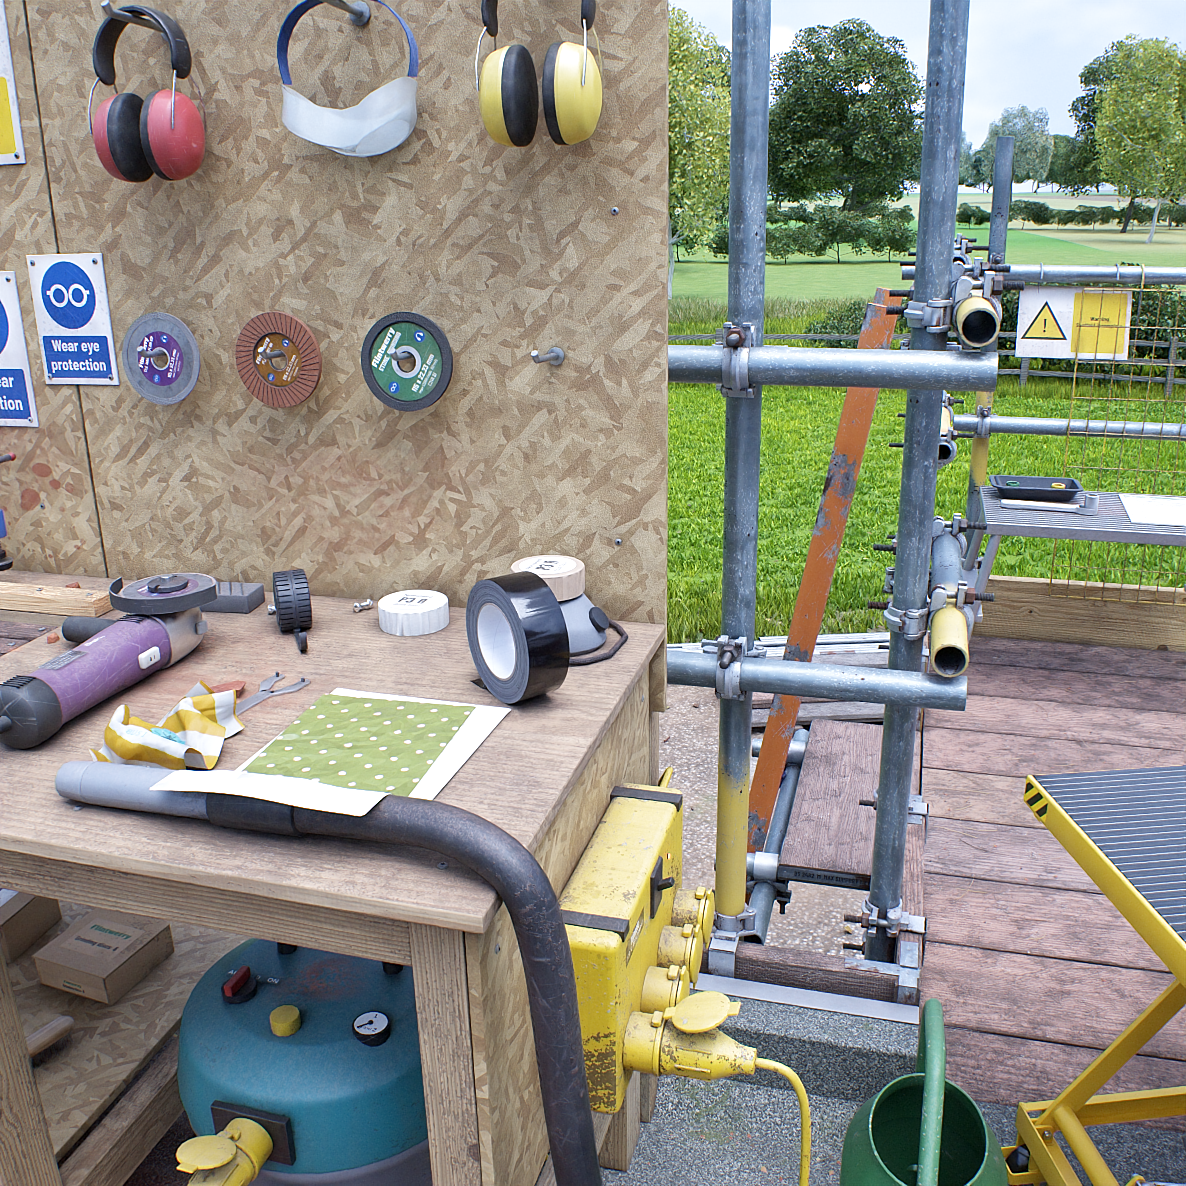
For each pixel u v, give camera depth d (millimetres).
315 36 1277
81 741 1110
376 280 1352
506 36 1220
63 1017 1493
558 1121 904
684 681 1613
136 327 1419
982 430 3287
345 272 1360
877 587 11470
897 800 1723
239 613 1454
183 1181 1578
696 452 17717
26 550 1635
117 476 1547
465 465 1398
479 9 1218
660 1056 1054
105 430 1529
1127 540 2811
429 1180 1258
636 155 1223
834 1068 1629
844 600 11031
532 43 1215
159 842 930
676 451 17766
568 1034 879
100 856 921
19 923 1672
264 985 1294
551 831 1046
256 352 1379
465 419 1378
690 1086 1694
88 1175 1307
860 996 1717
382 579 1482
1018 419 3266
